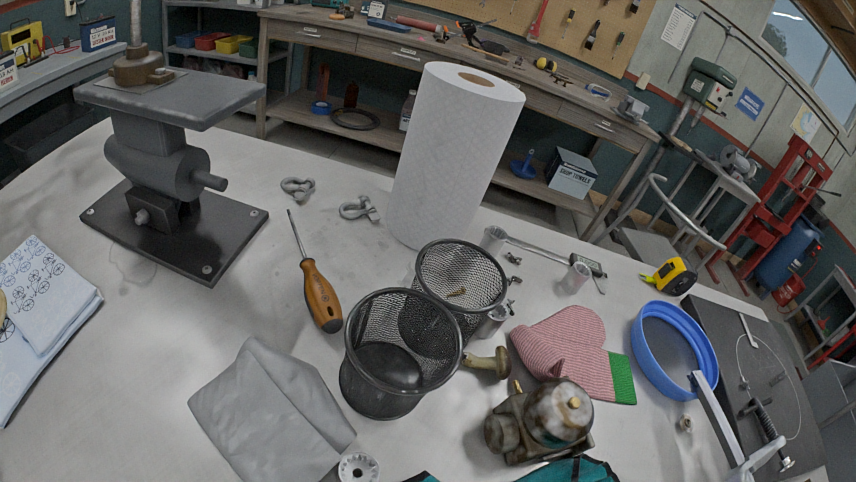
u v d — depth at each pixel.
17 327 0.184
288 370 0.256
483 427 0.296
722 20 1.523
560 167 2.072
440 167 0.381
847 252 1.787
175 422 0.217
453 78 0.343
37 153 0.937
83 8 1.115
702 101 1.657
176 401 0.231
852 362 1.293
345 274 0.402
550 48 2.018
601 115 1.613
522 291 0.456
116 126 0.276
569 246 0.571
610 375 0.370
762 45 1.497
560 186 2.156
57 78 0.847
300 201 0.480
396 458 0.256
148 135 0.277
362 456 0.218
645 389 0.366
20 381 0.154
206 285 0.327
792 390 0.366
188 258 0.336
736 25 1.500
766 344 0.456
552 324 0.416
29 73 0.750
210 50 2.002
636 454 0.291
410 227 0.446
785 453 0.259
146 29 1.717
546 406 0.246
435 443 0.274
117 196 0.365
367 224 0.480
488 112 0.334
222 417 0.216
